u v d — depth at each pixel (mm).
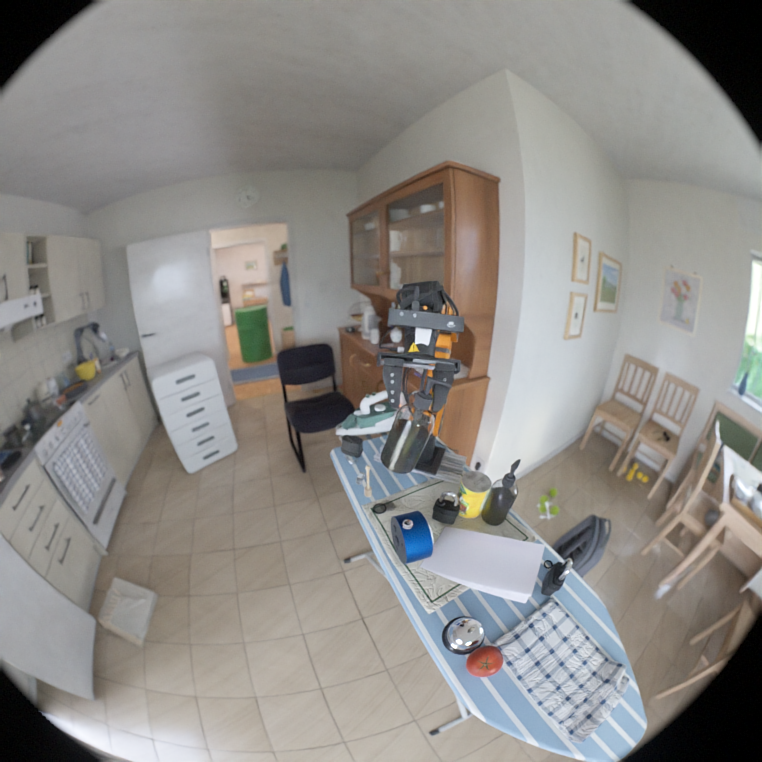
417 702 506
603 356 1709
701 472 547
